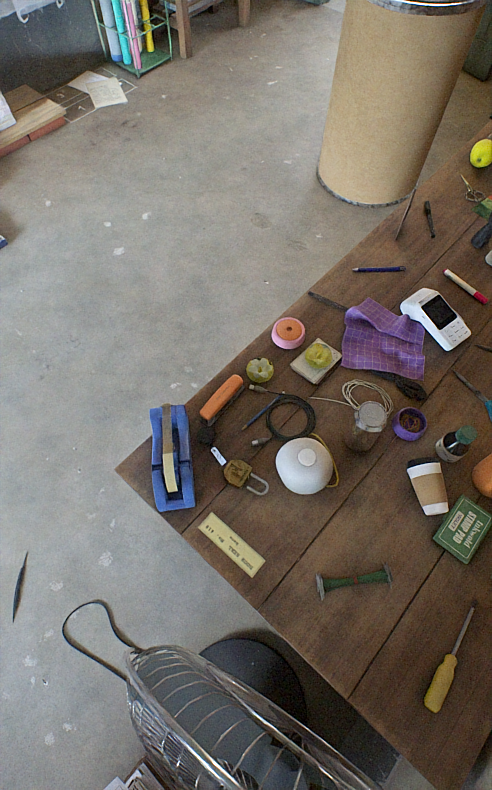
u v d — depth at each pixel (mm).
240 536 885
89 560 1572
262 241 2318
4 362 1955
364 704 756
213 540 880
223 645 1432
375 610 824
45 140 2704
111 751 1320
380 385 1051
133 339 2019
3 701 1376
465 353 1096
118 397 1879
